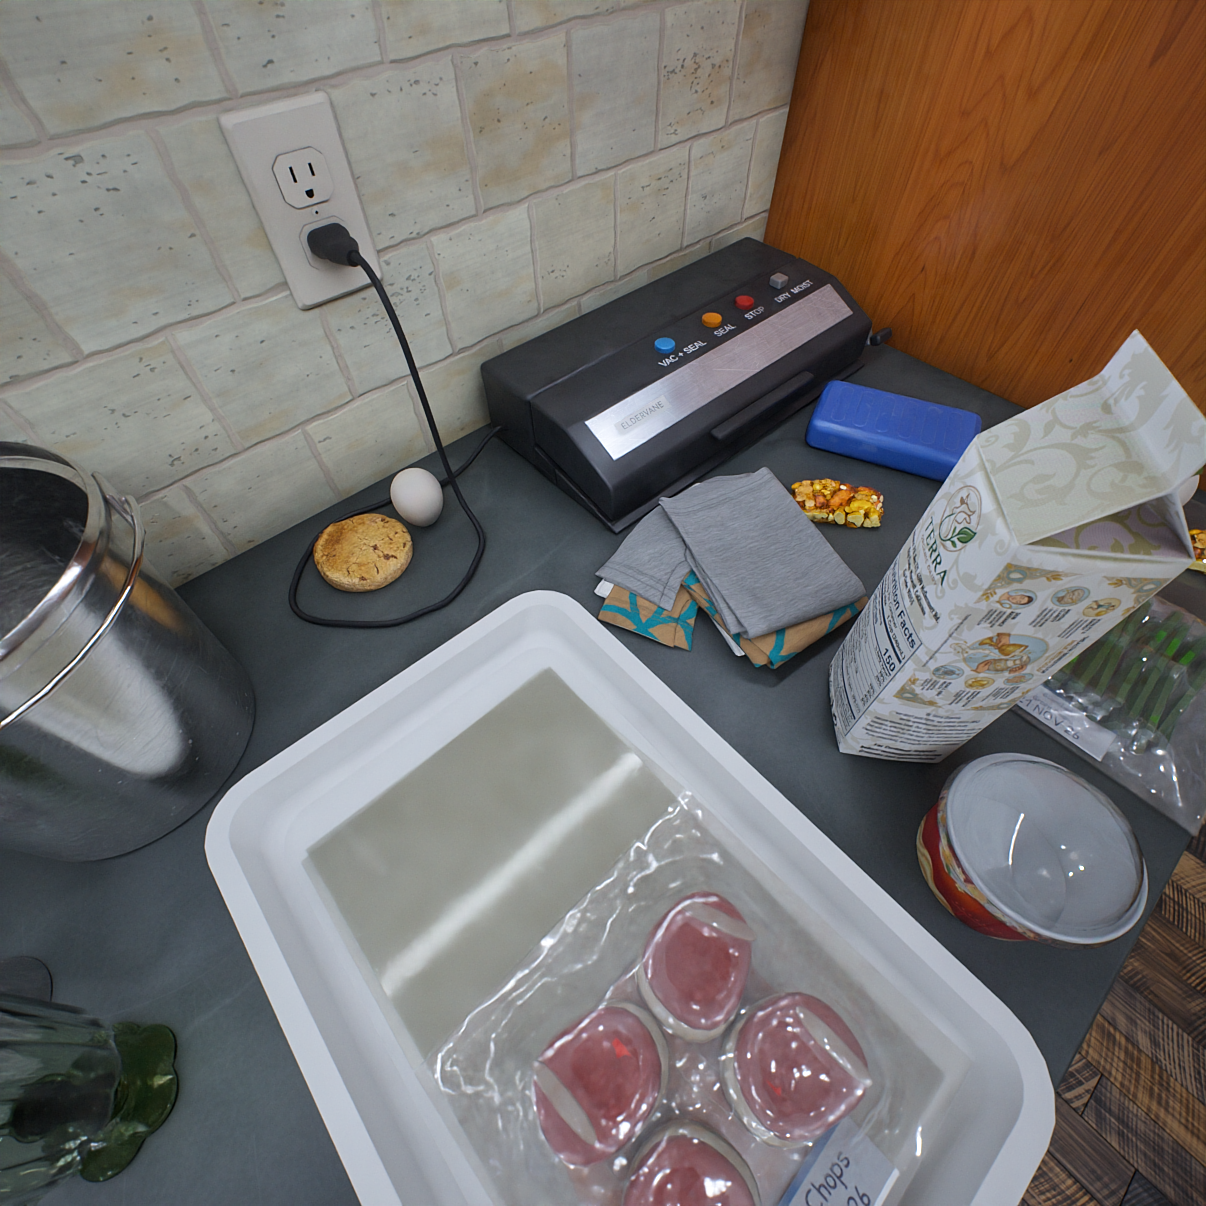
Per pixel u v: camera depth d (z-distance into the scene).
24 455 0.326
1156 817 0.376
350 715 0.396
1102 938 0.285
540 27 0.425
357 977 0.330
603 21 0.451
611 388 0.519
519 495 0.555
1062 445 0.238
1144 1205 0.919
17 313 0.334
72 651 0.273
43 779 0.290
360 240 0.425
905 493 0.549
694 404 0.531
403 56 0.382
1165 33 0.421
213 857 0.344
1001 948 0.335
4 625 0.388
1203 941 1.124
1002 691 0.309
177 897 0.358
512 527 0.532
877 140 0.589
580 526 0.531
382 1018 0.319
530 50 0.430
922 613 0.293
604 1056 0.264
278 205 0.380
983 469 0.259
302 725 0.422
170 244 0.361
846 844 0.369
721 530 0.484
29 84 0.289
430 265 0.476
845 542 0.515
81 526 0.359
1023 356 0.597
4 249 0.316
